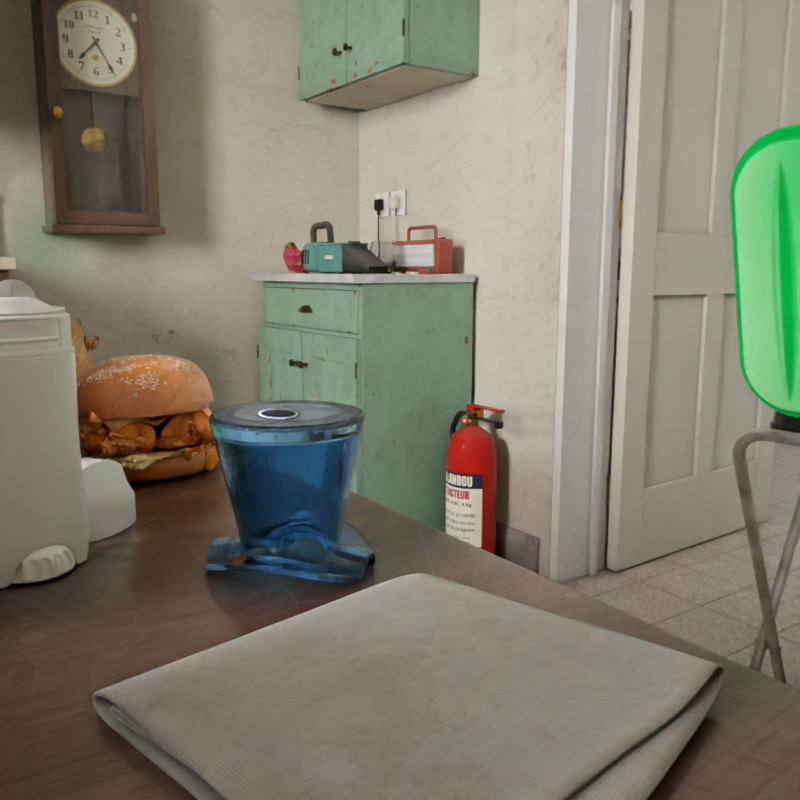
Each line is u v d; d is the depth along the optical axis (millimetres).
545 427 2256
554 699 233
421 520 2437
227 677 244
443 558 366
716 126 2368
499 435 2423
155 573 347
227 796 189
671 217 2308
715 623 2027
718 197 2410
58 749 220
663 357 2373
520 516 2377
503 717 223
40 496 336
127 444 480
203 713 224
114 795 201
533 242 2229
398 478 2365
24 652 276
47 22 2169
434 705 230
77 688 252
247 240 2732
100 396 481
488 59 2313
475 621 284
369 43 2332
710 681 244
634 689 237
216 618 303
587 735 214
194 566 356
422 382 2368
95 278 2467
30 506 333
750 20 2411
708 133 2360
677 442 2474
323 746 210
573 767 200
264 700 232
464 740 212
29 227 2343
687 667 244
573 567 2308
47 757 216
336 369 2334
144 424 489
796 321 836
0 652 275
